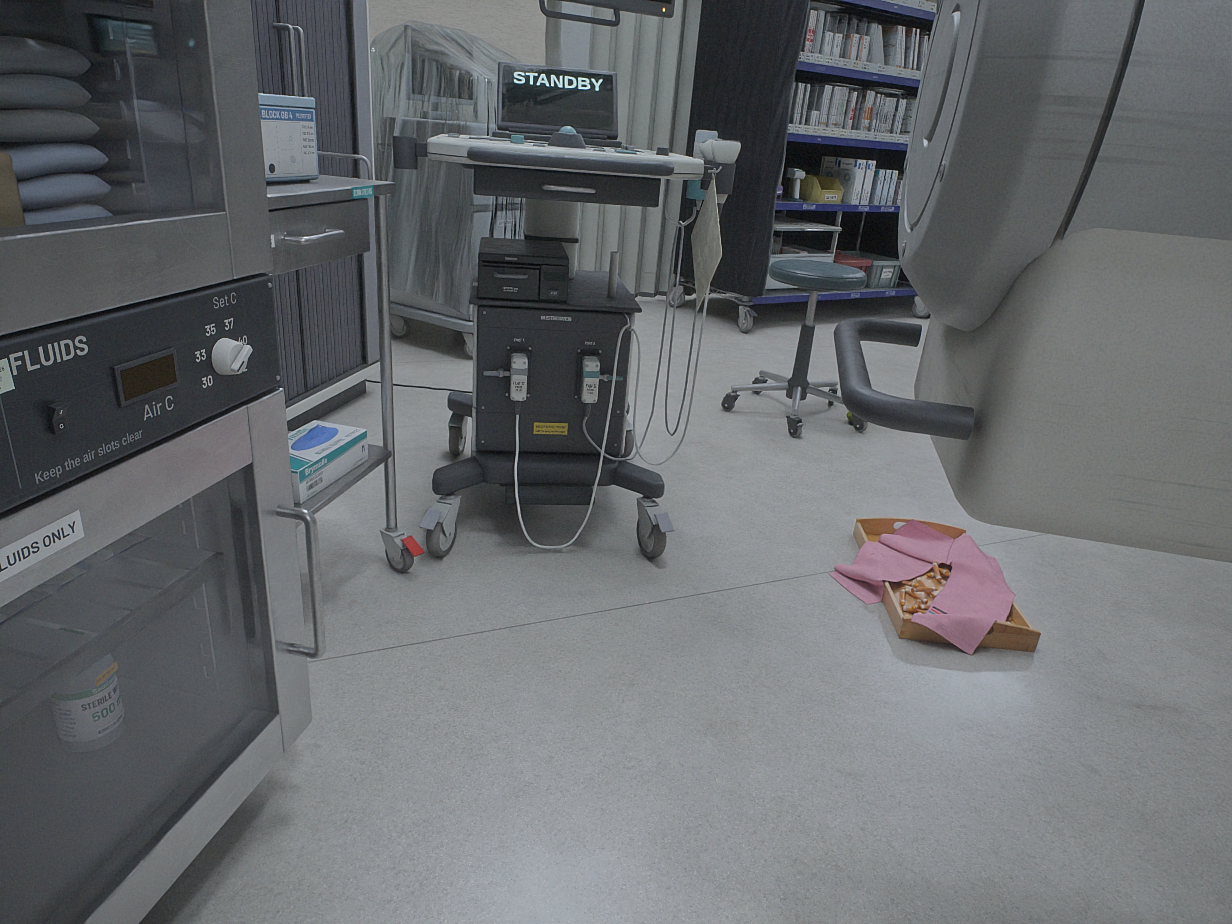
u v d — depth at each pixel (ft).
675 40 14.707
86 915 2.772
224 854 3.765
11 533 2.233
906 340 3.211
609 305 6.316
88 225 2.348
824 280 9.206
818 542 7.176
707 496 7.896
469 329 11.305
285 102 4.376
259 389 3.223
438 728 4.643
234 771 3.466
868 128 14.589
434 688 4.960
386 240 5.258
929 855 4.082
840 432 9.959
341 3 8.010
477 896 3.667
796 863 3.972
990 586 6.447
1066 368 2.041
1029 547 7.418
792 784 4.457
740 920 3.660
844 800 4.379
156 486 2.748
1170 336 1.959
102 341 2.435
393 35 12.029
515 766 4.418
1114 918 3.825
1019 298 2.060
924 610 6.183
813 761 4.636
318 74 7.837
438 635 5.464
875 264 16.103
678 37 14.678
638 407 10.233
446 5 12.267
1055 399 2.078
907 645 5.795
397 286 11.901
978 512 2.275
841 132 14.158
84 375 2.390
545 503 6.463
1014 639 5.807
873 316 16.933
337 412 9.224
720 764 4.555
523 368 6.164
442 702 4.849
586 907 3.659
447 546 6.446
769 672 5.375
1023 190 1.902
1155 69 1.697
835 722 4.963
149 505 2.730
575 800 4.230
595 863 3.880
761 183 13.504
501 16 12.756
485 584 6.102
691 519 7.401
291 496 3.558
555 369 6.438
